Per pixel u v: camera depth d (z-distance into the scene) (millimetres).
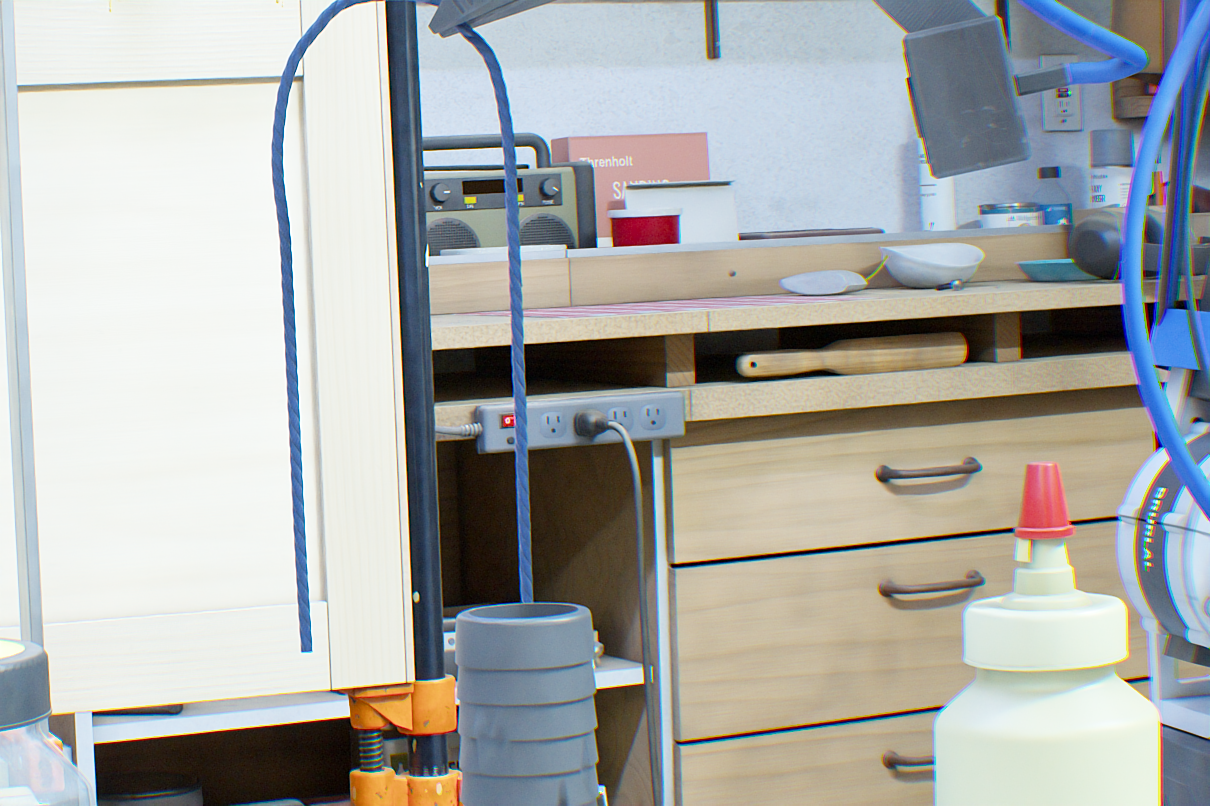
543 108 4232
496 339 3386
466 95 4193
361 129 1968
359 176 1968
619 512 3686
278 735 4051
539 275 3789
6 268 1814
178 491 1943
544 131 4233
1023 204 4340
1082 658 785
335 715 3482
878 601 3683
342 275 1965
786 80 4363
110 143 1929
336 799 3736
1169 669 1029
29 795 1695
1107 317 4241
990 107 940
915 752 3704
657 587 3602
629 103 4277
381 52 1971
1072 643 784
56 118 1920
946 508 3715
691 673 3596
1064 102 4518
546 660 874
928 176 4344
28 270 1916
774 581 3633
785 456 3637
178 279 1942
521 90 4221
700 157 4212
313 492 1967
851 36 4400
